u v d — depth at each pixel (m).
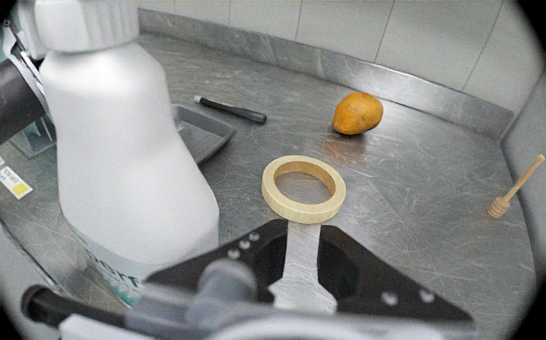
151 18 0.789
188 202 0.124
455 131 0.523
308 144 0.419
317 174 0.353
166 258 0.121
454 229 0.312
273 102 0.519
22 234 0.237
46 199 0.276
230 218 0.290
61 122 0.097
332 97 0.570
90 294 0.207
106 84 0.082
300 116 0.487
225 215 0.292
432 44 0.504
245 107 0.490
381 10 0.516
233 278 0.069
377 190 0.353
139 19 0.813
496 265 0.273
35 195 0.277
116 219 0.111
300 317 0.053
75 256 0.231
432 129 0.514
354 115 0.412
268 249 0.120
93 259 0.151
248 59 0.700
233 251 0.101
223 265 0.070
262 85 0.577
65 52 0.082
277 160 0.346
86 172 0.105
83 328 0.064
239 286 0.067
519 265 0.274
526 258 0.283
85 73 0.081
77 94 0.083
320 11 0.575
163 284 0.078
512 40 0.423
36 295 0.073
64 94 0.085
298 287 0.238
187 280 0.082
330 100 0.557
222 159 0.366
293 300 0.228
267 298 0.077
